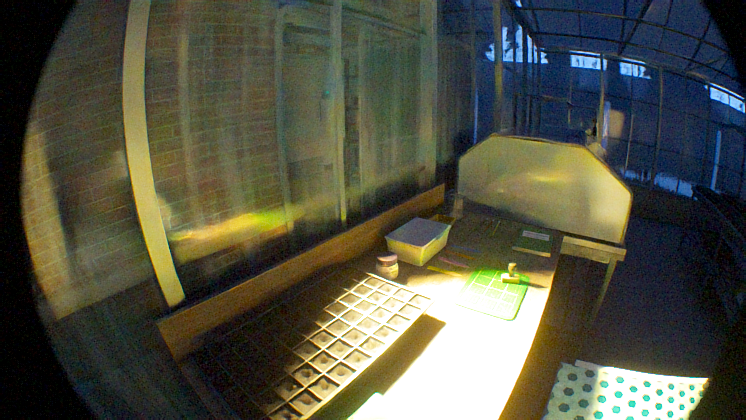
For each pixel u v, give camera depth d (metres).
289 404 0.420
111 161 1.101
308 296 0.742
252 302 0.675
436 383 0.523
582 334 1.287
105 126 1.029
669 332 1.353
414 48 3.121
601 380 0.592
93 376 0.900
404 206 1.190
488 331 0.661
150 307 1.373
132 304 1.262
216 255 1.776
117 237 1.179
